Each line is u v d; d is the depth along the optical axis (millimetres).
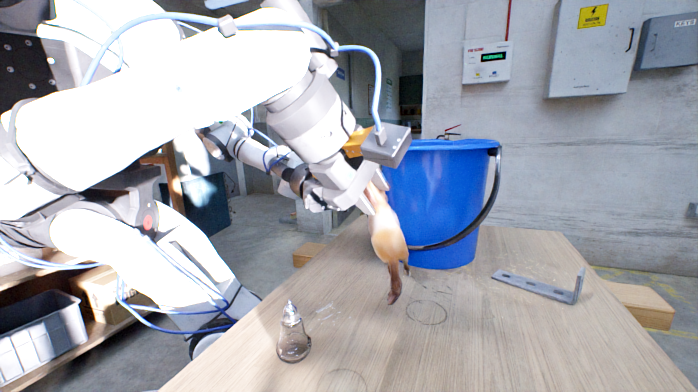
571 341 408
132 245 509
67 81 409
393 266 421
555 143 1947
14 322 1263
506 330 435
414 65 6366
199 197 2739
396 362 384
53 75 404
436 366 375
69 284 1476
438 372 366
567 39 1675
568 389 336
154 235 615
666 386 335
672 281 1809
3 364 1073
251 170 4796
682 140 1708
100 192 556
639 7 1533
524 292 529
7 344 1077
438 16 2017
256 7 3777
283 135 329
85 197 528
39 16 371
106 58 415
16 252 459
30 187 216
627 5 1548
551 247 712
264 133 4529
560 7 1655
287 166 703
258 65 251
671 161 1750
